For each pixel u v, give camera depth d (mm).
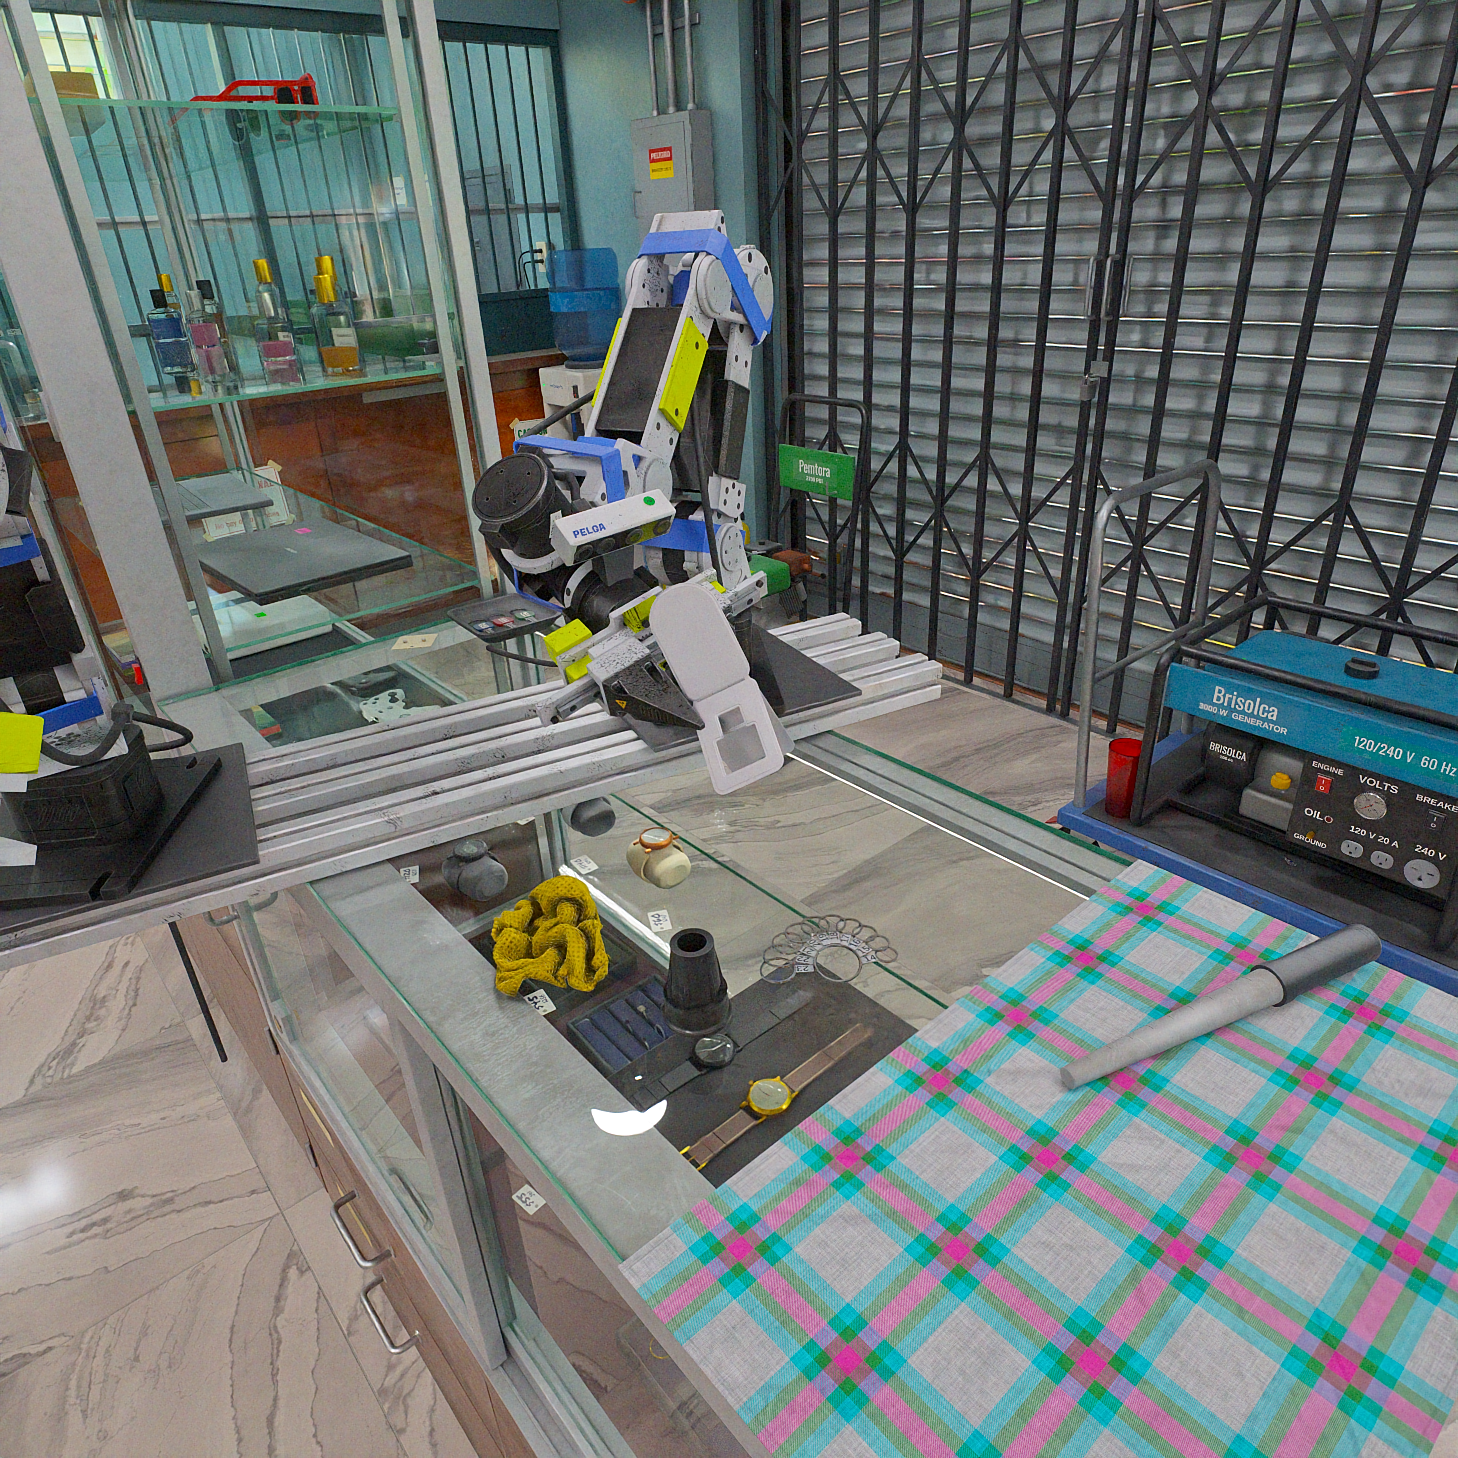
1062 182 2642
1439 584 2287
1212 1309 461
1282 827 1989
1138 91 2286
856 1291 477
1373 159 2119
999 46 2637
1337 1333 448
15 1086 1898
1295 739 1817
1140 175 2487
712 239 816
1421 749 1660
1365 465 2306
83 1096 1867
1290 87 2189
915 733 3011
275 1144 1744
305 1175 1683
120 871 737
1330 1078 577
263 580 1387
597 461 750
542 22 3599
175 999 2098
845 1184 530
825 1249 497
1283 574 2528
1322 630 2515
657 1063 909
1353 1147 535
